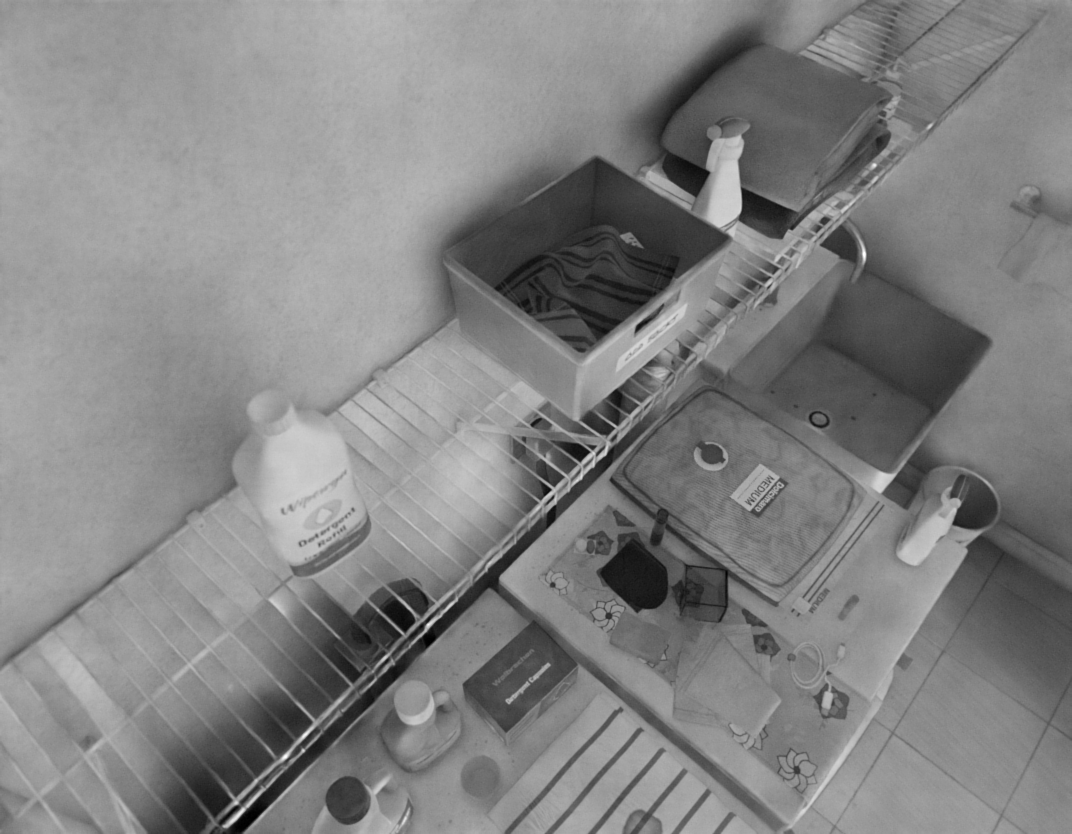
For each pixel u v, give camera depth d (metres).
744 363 2.180
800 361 2.547
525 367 1.104
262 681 1.405
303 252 0.914
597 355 0.996
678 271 1.206
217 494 1.035
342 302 1.013
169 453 0.930
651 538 1.659
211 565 1.109
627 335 1.039
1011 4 1.807
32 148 0.632
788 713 1.503
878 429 2.405
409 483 1.413
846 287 2.412
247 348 0.931
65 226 0.687
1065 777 2.388
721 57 1.414
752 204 1.311
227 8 0.689
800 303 2.291
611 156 1.316
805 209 1.318
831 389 2.486
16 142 0.621
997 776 2.385
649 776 1.434
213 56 0.703
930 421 2.185
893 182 2.256
